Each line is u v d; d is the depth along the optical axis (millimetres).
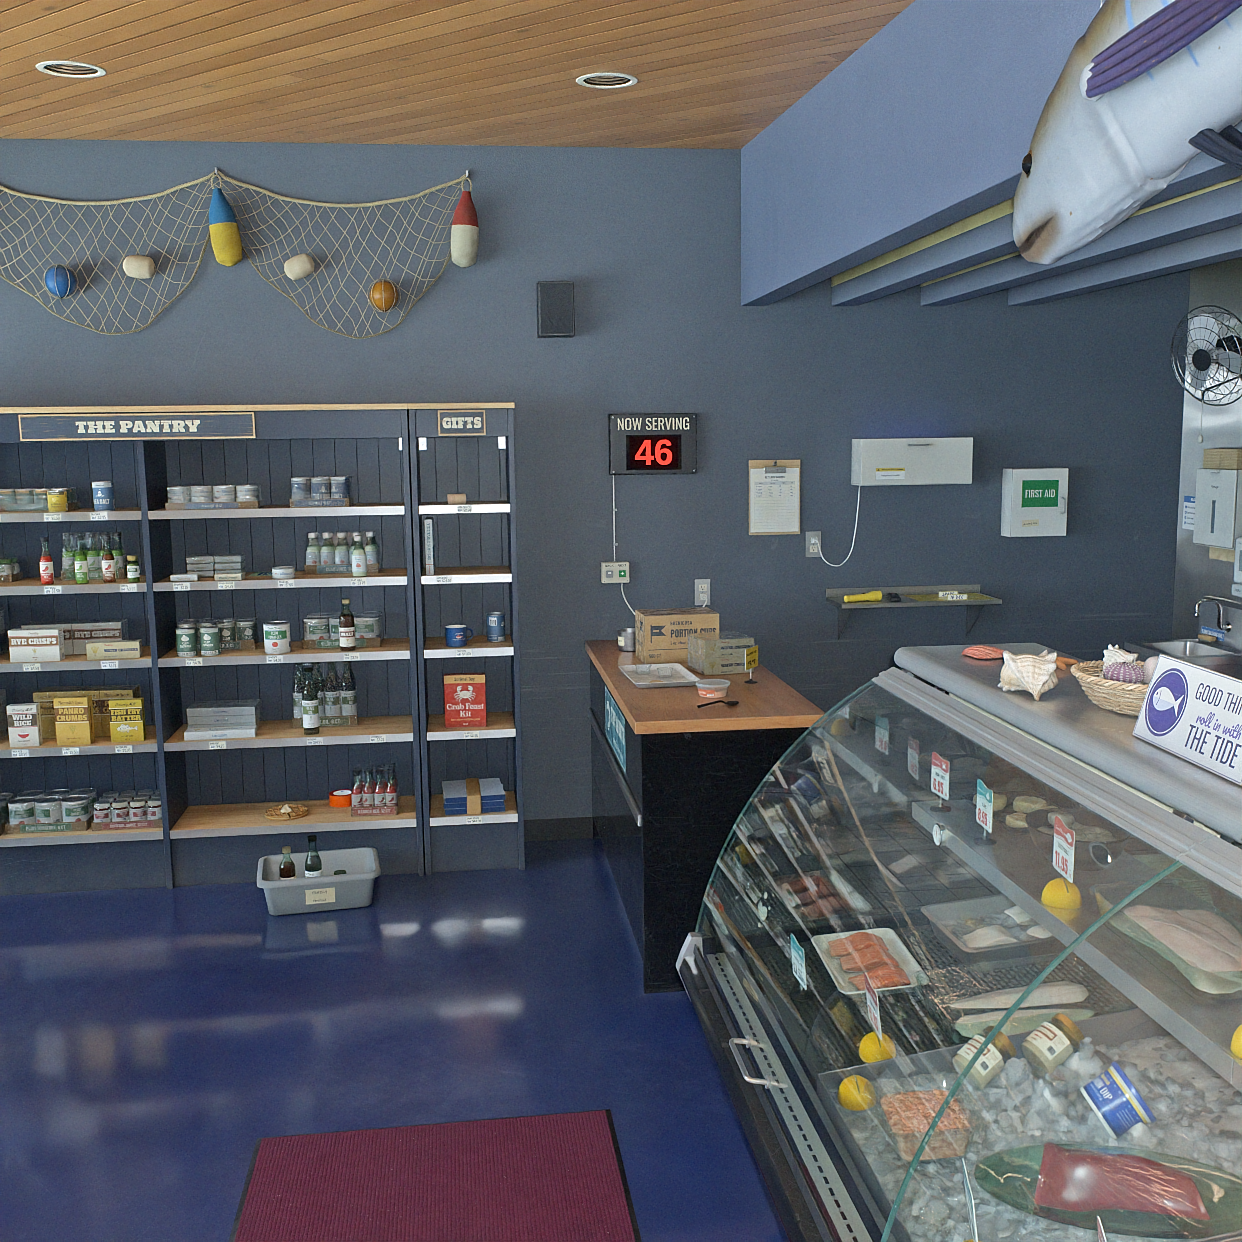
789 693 4321
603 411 5376
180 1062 3645
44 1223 2899
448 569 5277
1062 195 2011
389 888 5039
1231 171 2706
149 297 5088
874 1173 1958
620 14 3366
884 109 3520
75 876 5038
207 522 5228
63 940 4553
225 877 5113
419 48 3685
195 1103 3418
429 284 5214
